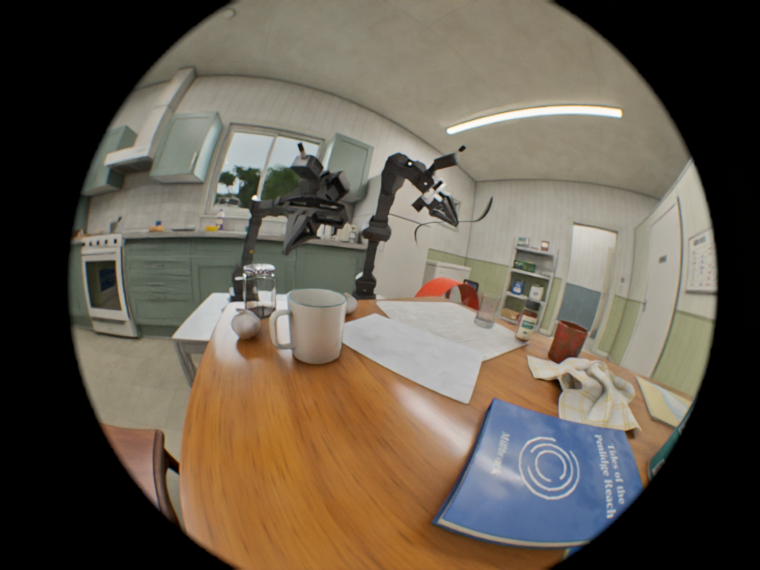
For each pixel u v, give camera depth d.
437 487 0.077
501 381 0.223
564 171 1.736
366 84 1.242
